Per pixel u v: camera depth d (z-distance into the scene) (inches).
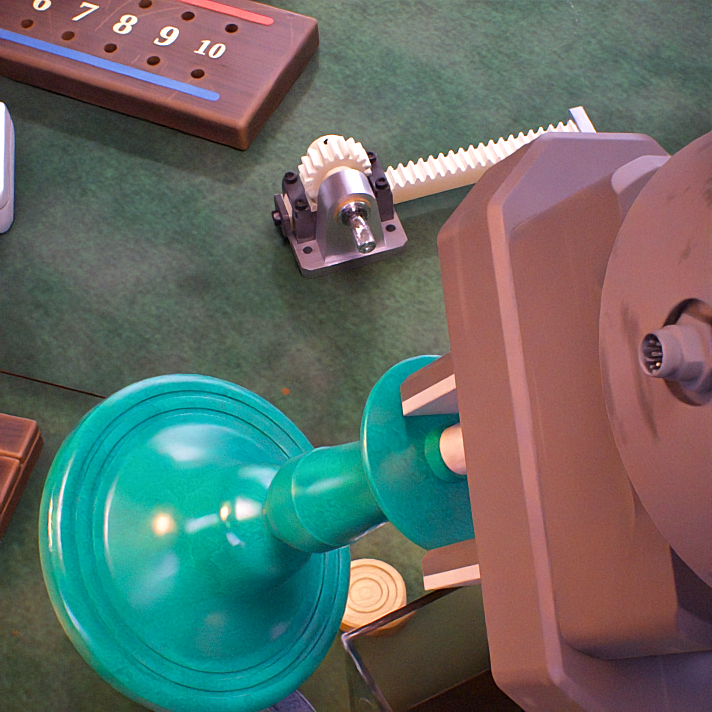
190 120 31.45
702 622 11.14
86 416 19.39
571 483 12.23
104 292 29.64
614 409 10.34
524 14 33.38
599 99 31.86
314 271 29.43
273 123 31.90
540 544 12.56
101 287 29.71
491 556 13.14
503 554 12.97
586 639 12.18
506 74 32.38
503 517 12.95
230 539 18.32
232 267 29.83
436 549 15.57
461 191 30.63
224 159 31.41
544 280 12.47
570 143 13.35
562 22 33.19
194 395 20.15
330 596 20.48
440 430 16.11
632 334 10.14
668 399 9.83
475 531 13.36
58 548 18.57
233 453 19.73
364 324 28.92
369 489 16.72
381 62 32.75
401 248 29.65
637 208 10.67
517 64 32.53
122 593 18.82
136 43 32.42
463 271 13.39
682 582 11.13
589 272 11.91
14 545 26.63
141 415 19.62
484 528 13.23
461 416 13.51
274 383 28.27
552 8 33.45
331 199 28.44
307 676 19.99
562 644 12.43
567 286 12.19
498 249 12.95
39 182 31.31
